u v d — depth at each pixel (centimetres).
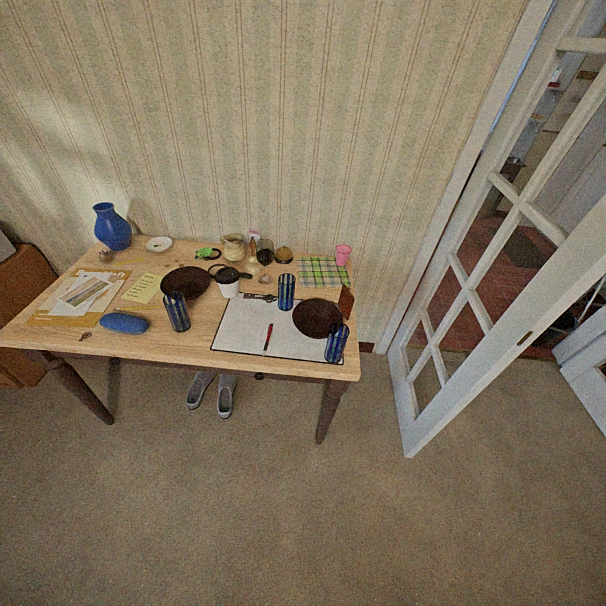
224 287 103.7
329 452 140.9
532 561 119.2
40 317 93.3
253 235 122.3
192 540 112.6
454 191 111.8
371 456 141.4
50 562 105.2
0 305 127.0
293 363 91.1
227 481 127.7
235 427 144.9
